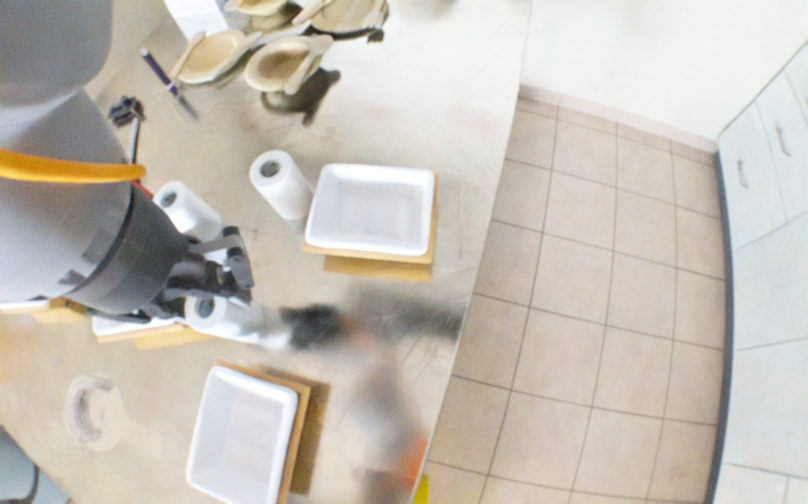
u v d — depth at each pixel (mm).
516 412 1061
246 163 415
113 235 128
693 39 1014
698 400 1013
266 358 319
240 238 223
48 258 94
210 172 413
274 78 466
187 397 302
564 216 1341
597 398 1058
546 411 1055
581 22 1152
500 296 1226
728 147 1242
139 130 456
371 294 343
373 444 285
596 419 1029
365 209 356
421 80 457
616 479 936
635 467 945
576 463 974
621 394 1055
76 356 317
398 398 301
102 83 1208
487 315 1201
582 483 943
